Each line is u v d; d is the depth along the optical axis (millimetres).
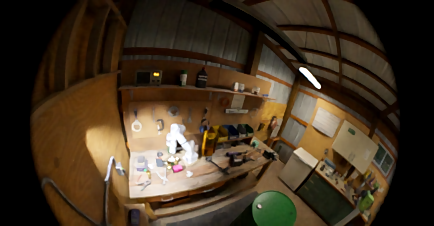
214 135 1447
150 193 857
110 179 540
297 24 806
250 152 1749
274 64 1942
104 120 601
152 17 790
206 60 1341
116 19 287
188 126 1478
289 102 2684
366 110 851
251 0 719
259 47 1414
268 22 519
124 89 774
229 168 1404
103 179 435
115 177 647
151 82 933
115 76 769
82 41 155
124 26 428
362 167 728
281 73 2158
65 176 111
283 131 3097
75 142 232
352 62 574
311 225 1094
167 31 975
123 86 840
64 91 102
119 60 782
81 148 276
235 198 1868
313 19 534
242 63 1638
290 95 2632
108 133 668
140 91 1021
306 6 420
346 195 807
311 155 2061
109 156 626
